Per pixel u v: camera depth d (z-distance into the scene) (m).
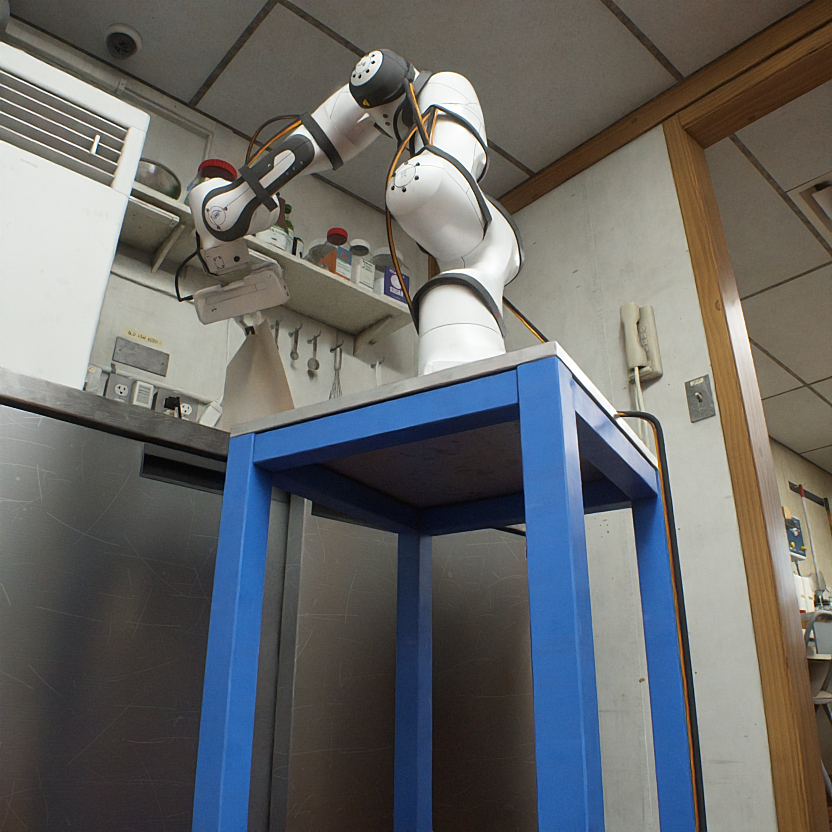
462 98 1.030
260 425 0.763
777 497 1.657
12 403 0.905
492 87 2.130
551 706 0.499
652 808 1.561
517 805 1.285
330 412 0.717
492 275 0.910
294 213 2.382
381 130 1.187
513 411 0.622
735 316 1.831
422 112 1.038
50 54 1.846
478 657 1.333
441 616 1.302
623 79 2.090
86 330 1.166
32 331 1.101
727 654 1.542
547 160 2.427
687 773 0.734
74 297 1.168
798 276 3.046
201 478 1.092
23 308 1.101
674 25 1.900
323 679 1.094
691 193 1.956
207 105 2.186
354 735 1.099
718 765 1.480
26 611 0.834
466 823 1.192
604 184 2.244
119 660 0.894
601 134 2.291
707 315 1.814
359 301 2.196
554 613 0.523
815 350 3.682
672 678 0.779
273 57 2.018
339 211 2.538
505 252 0.966
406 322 2.314
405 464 0.862
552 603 0.527
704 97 2.023
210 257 1.387
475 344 0.838
